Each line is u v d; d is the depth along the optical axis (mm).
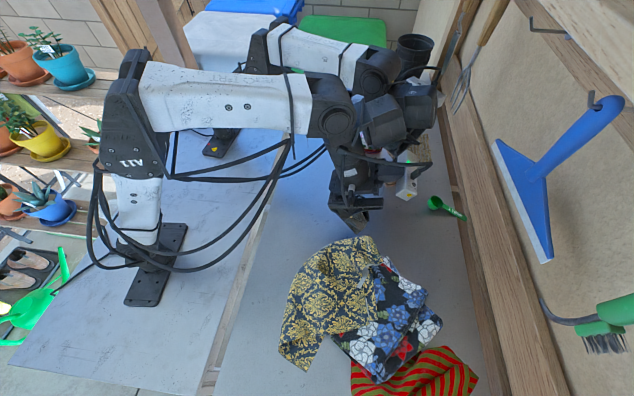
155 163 310
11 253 1367
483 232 603
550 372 385
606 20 137
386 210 681
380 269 572
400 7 1772
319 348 497
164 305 539
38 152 1233
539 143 501
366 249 598
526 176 403
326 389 460
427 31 1452
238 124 315
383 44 1240
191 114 290
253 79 301
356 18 1411
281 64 486
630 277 322
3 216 1381
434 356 470
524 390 429
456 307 541
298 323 507
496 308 525
